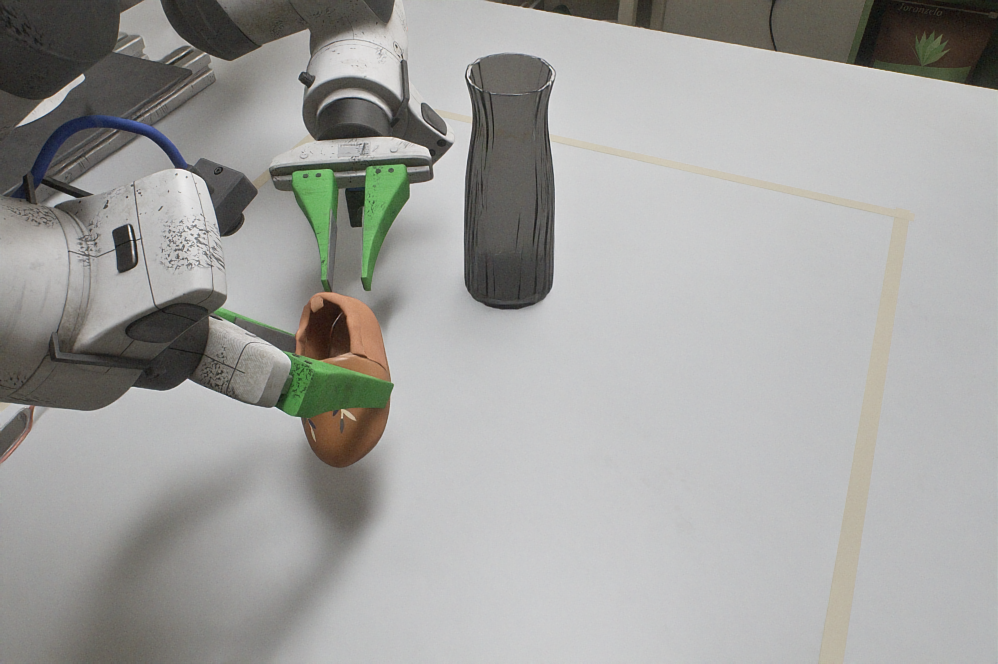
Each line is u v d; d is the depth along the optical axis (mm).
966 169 866
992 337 685
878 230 792
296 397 416
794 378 654
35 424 626
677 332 693
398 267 757
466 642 500
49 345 326
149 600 521
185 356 399
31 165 800
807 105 965
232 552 545
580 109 963
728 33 2444
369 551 545
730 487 580
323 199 614
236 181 402
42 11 287
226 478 588
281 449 607
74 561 541
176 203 343
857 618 509
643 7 2499
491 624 508
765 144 904
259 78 1024
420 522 561
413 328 698
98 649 498
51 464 598
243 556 543
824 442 608
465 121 944
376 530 557
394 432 617
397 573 533
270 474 591
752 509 566
